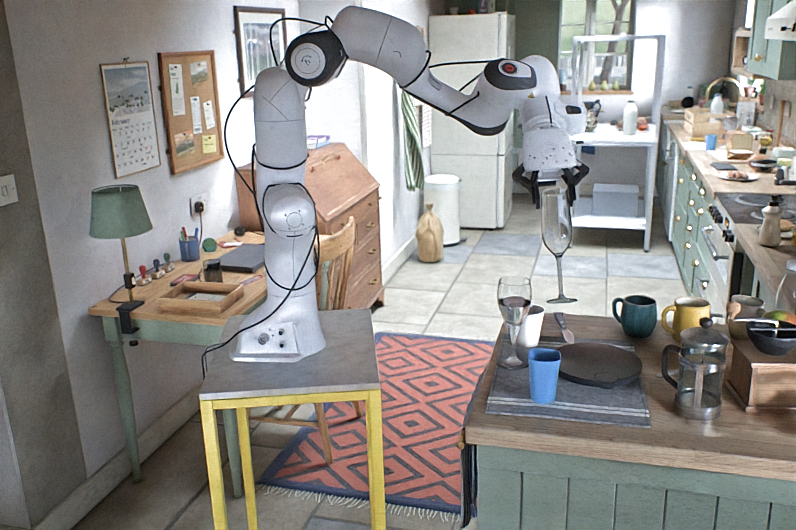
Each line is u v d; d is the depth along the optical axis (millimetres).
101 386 2760
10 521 2448
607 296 4733
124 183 2831
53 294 2486
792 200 3204
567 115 1485
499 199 6240
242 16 3650
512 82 1493
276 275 1632
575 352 1675
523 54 6471
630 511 1419
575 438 1381
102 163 2700
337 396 1540
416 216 5935
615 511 1430
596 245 5852
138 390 2989
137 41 2863
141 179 2935
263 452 3060
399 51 1483
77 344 2618
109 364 2799
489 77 1501
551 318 1955
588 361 1628
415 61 1505
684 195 4892
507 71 1499
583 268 5299
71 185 2547
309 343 1677
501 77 1492
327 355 1676
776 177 3480
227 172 3607
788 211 3018
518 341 1773
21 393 2369
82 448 2674
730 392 1533
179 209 3212
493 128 1591
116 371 2725
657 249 5699
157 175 3039
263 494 2778
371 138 4670
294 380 1558
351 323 1859
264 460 3002
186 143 3217
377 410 1556
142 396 3018
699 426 1406
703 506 1376
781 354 1440
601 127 6002
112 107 2729
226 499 2754
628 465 1387
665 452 1341
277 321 1652
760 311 1735
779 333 1496
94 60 2629
